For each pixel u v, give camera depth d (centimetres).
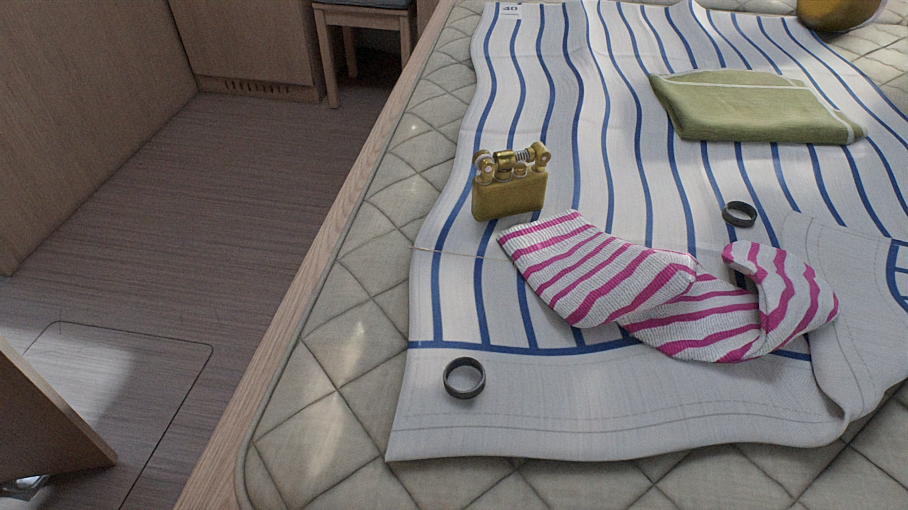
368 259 38.3
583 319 32.0
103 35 152.9
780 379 31.1
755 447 28.9
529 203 40.3
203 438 105.2
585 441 28.2
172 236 144.8
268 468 28.0
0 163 128.2
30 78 132.8
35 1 131.5
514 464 28.3
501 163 37.0
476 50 60.4
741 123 48.0
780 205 42.3
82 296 129.7
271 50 180.6
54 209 144.6
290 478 27.6
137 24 164.9
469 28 66.2
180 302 128.9
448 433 28.4
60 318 125.0
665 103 51.9
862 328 33.1
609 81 55.7
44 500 96.6
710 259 38.0
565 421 28.9
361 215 42.5
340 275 37.6
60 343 120.1
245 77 189.6
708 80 55.3
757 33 65.4
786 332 30.7
